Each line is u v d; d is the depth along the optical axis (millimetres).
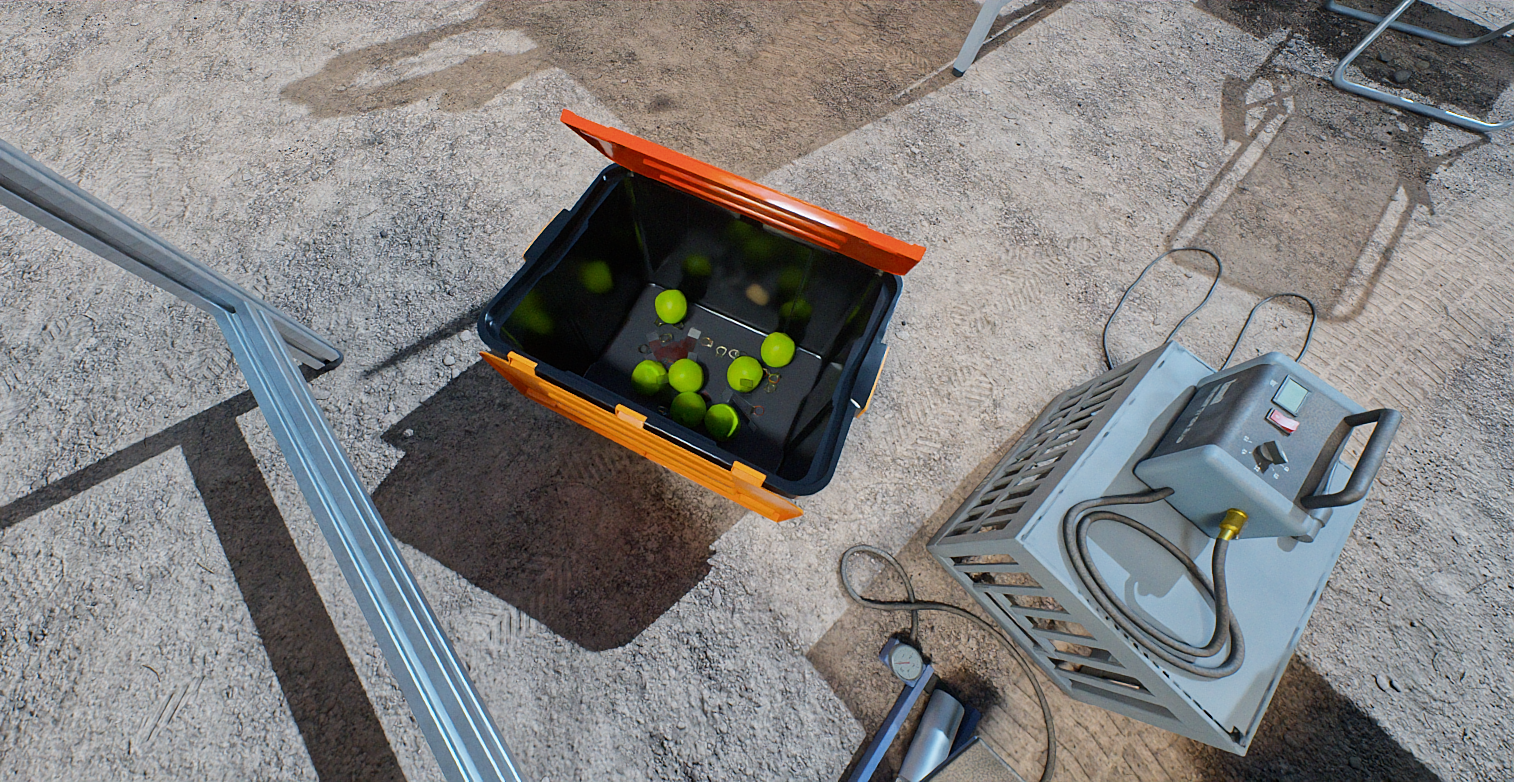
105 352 880
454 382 886
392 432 840
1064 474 611
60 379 853
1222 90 1407
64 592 710
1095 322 1015
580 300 763
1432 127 1375
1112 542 573
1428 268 1130
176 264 606
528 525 782
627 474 827
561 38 1365
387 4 1398
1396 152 1318
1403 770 692
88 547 738
